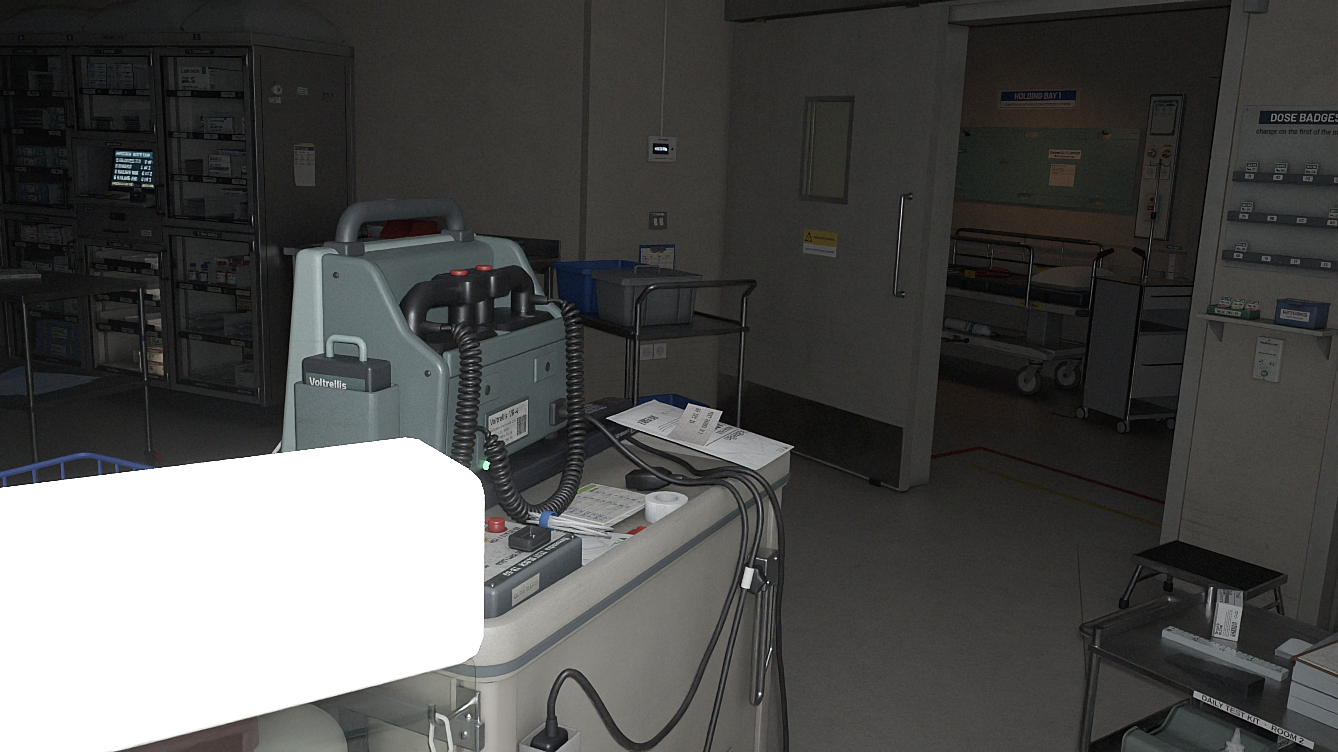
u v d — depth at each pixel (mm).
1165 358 6403
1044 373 8067
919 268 4921
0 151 6280
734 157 5908
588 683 1015
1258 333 3809
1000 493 5194
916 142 4872
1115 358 6461
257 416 5787
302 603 142
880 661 3422
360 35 6004
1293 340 3716
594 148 5523
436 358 1121
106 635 129
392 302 1129
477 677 934
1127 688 3311
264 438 5621
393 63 5944
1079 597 3989
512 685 970
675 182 5845
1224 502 3956
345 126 6036
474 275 1248
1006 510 4946
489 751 956
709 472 1415
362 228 6044
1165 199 7154
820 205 5400
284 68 5585
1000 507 4985
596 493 1355
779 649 1520
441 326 1151
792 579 4049
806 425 5614
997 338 7823
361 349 1108
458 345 1139
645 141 5690
